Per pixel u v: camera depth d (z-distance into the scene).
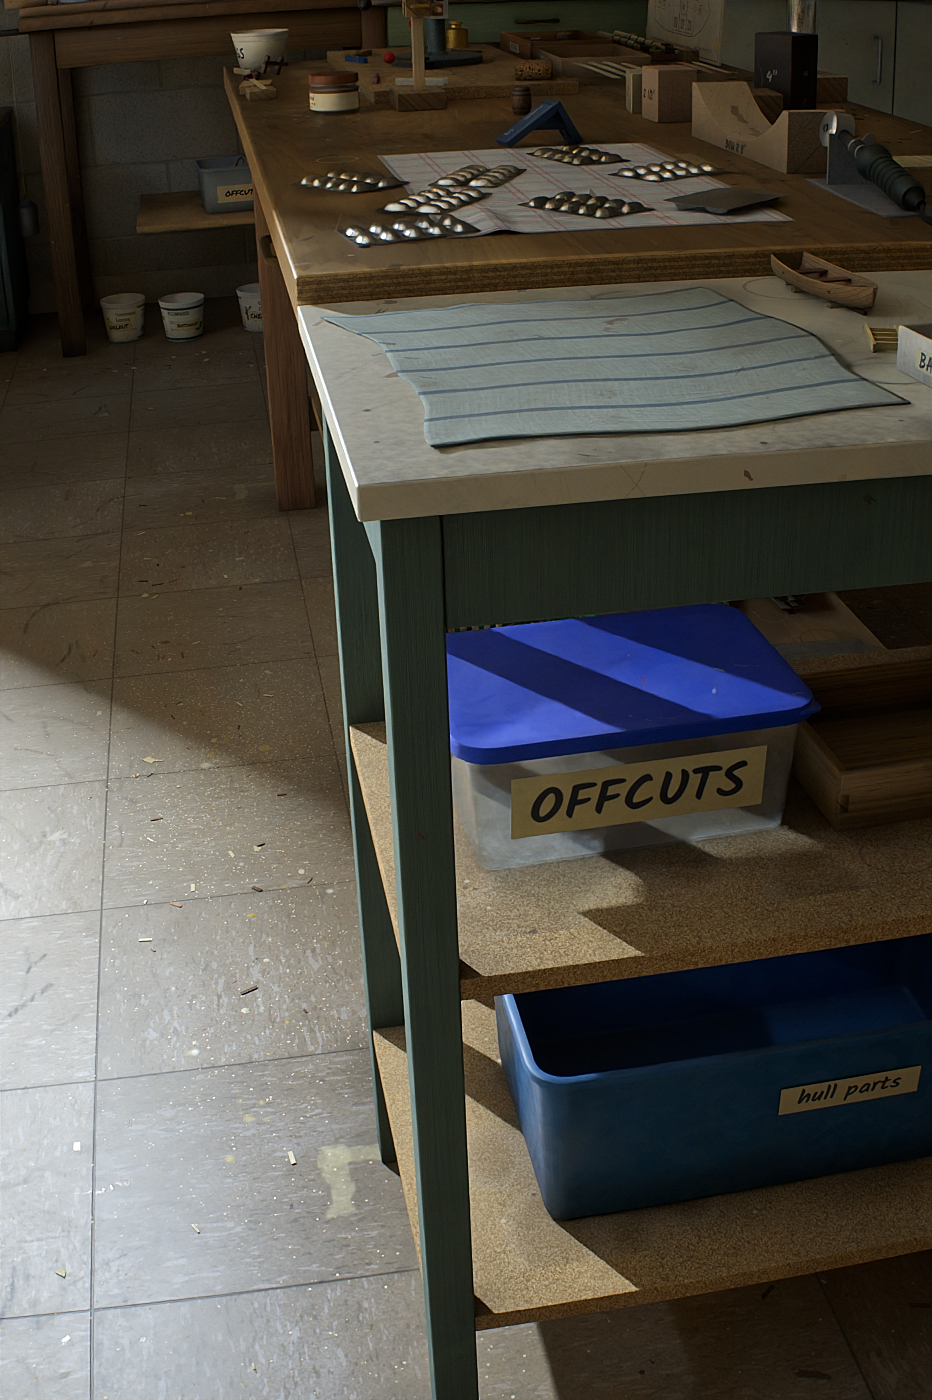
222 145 4.377
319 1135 1.493
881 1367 1.225
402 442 0.852
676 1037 1.362
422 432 0.866
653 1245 1.151
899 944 1.391
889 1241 1.143
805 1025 1.369
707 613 1.172
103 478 3.171
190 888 1.869
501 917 1.014
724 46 3.985
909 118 4.156
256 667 2.387
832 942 0.998
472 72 2.262
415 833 0.903
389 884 1.051
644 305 1.107
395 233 1.235
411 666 0.856
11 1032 1.633
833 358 0.974
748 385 0.930
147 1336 1.273
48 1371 1.238
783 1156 1.183
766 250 1.190
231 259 4.527
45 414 3.583
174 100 4.296
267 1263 1.348
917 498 0.869
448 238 1.241
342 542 1.180
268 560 2.758
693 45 2.530
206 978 1.714
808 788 1.134
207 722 2.237
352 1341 1.269
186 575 2.710
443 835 0.907
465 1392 1.127
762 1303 1.293
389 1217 1.396
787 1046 1.121
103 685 2.348
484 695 1.065
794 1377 1.221
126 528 2.917
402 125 1.872
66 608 2.602
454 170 1.540
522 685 1.076
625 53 2.475
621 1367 1.239
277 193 1.461
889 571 0.886
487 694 1.066
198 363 3.915
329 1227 1.386
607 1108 1.122
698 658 1.106
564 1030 1.362
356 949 1.757
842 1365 1.229
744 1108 1.149
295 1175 1.445
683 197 1.336
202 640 2.476
